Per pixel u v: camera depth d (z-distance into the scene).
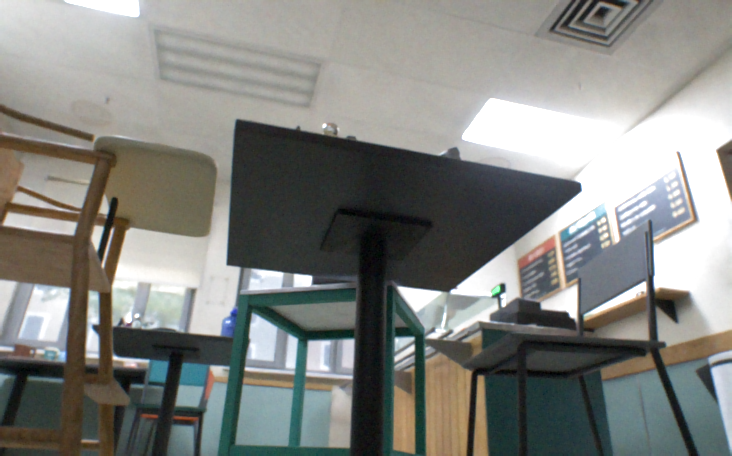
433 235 1.366
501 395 2.610
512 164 4.741
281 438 4.329
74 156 1.063
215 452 4.156
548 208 1.209
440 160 1.063
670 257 3.621
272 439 4.308
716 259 3.261
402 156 1.042
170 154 1.087
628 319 3.929
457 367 2.955
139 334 2.524
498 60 3.564
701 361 3.253
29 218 4.521
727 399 2.305
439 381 3.176
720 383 2.354
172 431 4.136
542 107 3.996
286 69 3.717
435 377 3.247
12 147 1.039
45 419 3.940
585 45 3.404
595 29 3.272
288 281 4.971
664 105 3.878
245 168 1.093
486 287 5.458
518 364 1.203
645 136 4.028
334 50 3.530
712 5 3.086
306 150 1.024
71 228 4.565
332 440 4.438
